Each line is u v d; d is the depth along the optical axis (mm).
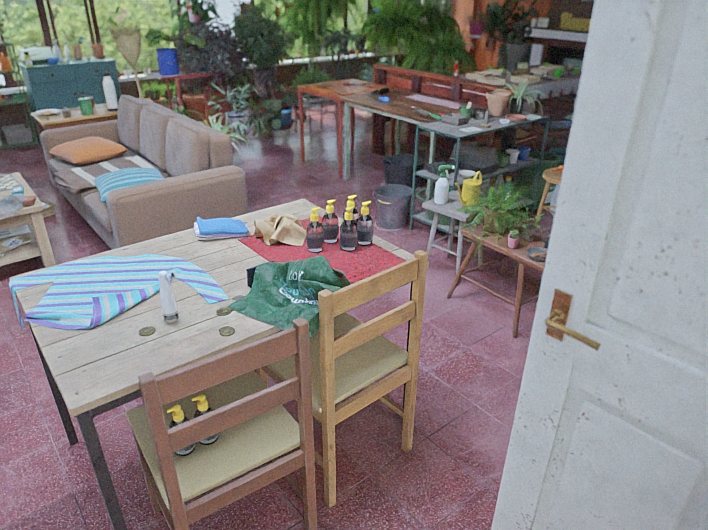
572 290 1116
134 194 2981
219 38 5343
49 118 4324
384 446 2148
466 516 1866
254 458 1517
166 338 1497
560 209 1078
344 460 2083
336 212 4293
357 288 1567
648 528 1167
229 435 1593
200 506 1406
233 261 1908
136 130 4053
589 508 1273
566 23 7556
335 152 5775
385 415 2302
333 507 1895
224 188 3306
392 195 4124
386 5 7095
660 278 980
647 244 978
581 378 1168
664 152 907
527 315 3001
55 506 1876
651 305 1008
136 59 4717
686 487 1070
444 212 3149
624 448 1150
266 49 6115
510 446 1395
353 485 1980
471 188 3145
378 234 3933
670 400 1032
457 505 1906
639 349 1047
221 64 5412
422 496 1939
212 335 1513
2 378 2477
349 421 2269
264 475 1503
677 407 1026
